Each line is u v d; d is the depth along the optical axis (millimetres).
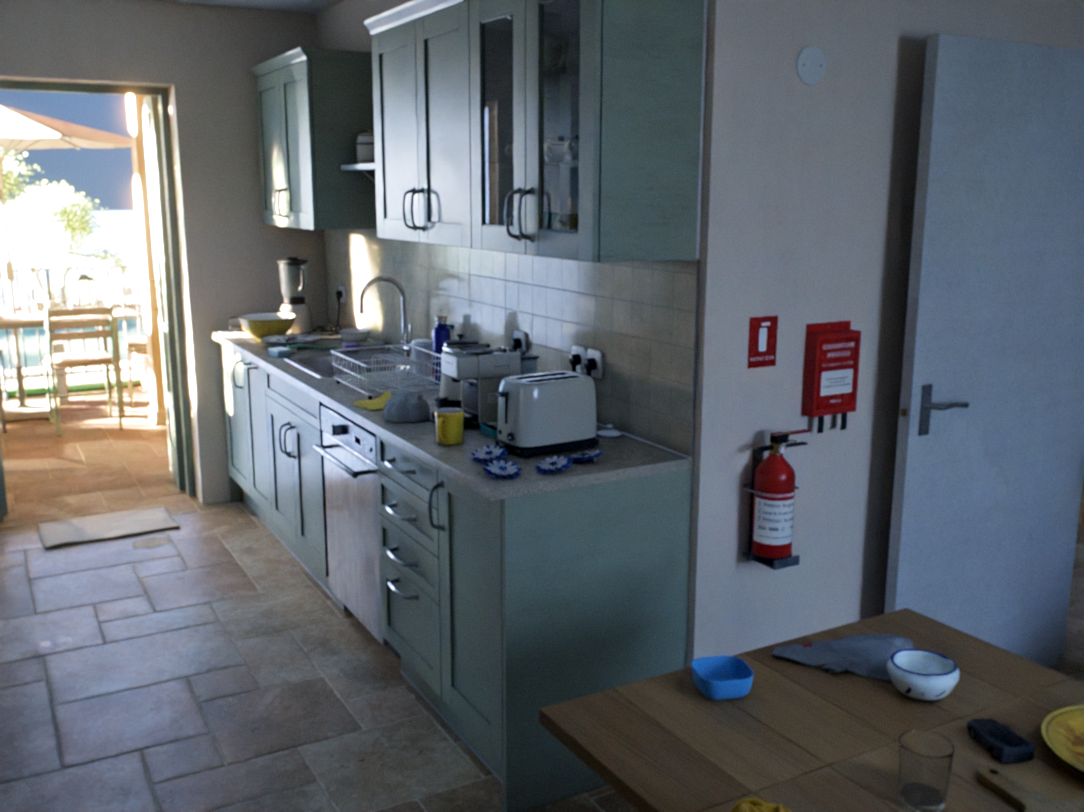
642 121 2534
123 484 5765
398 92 3540
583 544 2676
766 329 2808
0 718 3221
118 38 4818
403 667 3502
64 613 4016
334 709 3280
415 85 3387
